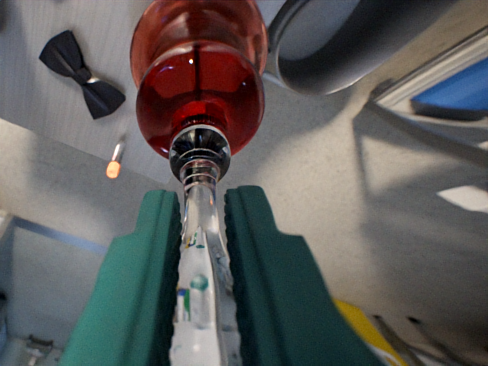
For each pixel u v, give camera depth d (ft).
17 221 7.317
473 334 7.566
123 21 0.999
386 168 4.537
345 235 5.841
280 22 2.696
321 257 6.525
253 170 4.974
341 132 4.175
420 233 5.497
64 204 6.502
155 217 0.234
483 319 7.067
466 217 5.113
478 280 6.196
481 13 3.348
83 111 1.302
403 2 2.586
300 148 4.497
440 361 7.749
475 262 5.850
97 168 5.507
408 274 6.454
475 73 3.061
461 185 4.679
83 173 5.667
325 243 6.129
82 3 0.973
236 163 4.919
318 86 2.834
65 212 6.722
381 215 5.286
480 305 6.743
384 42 2.590
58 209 6.676
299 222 5.762
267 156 4.715
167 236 0.210
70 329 13.743
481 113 3.419
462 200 2.647
